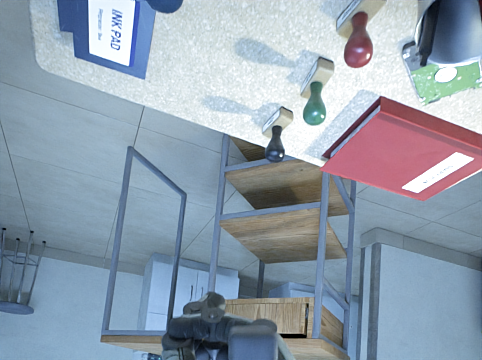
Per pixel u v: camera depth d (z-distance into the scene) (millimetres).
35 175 2414
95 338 3766
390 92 521
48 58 516
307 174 1679
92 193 2577
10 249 3564
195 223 2891
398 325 2679
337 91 527
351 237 1954
